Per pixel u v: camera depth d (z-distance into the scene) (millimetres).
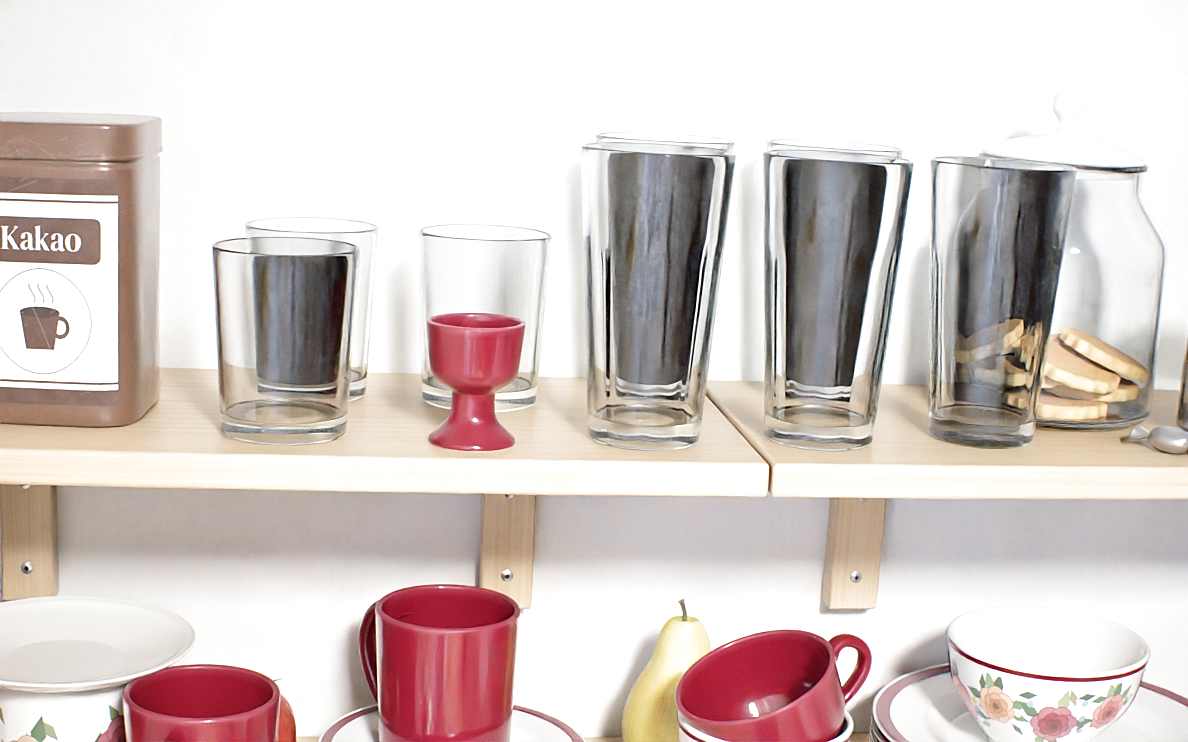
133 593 1066
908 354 1101
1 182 848
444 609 1023
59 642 988
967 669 1006
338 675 1094
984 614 1078
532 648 1107
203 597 1072
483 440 872
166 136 1014
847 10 1052
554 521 1092
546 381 1054
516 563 1072
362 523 1076
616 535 1099
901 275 1090
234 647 1081
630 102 1046
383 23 1018
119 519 1055
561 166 1048
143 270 889
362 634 1030
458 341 856
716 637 1122
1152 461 920
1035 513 1135
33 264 857
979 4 1062
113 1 994
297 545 1073
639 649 1117
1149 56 1083
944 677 1115
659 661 1046
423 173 1038
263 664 1086
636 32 1038
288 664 1088
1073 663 1075
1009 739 1010
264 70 1014
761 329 1085
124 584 1064
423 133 1034
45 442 842
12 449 827
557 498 1089
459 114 1034
